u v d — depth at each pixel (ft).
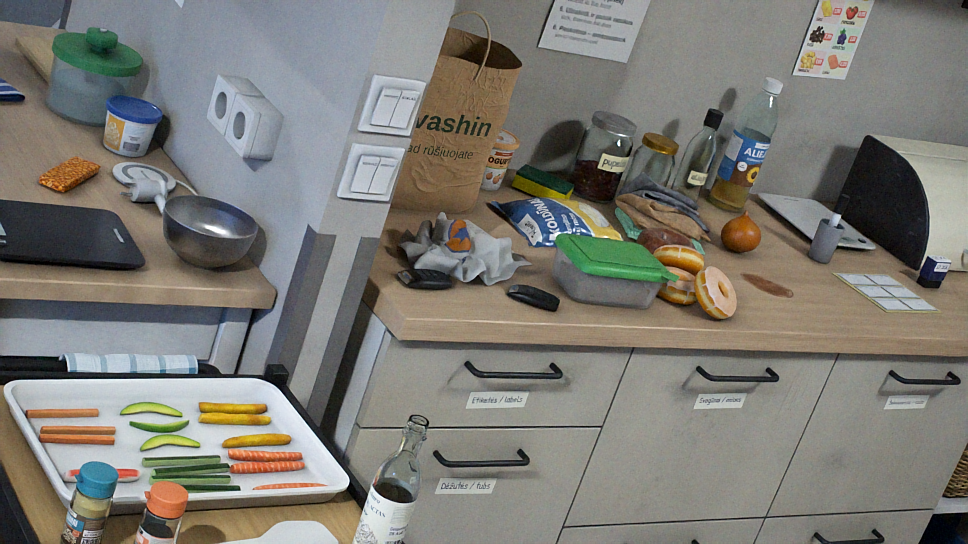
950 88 11.987
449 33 9.387
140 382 6.932
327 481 6.826
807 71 11.174
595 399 8.867
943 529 12.075
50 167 8.283
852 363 9.809
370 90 7.311
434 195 9.160
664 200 10.108
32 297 7.194
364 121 7.367
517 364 8.455
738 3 10.600
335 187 7.495
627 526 9.511
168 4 9.047
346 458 8.235
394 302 7.970
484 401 8.465
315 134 7.631
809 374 9.660
